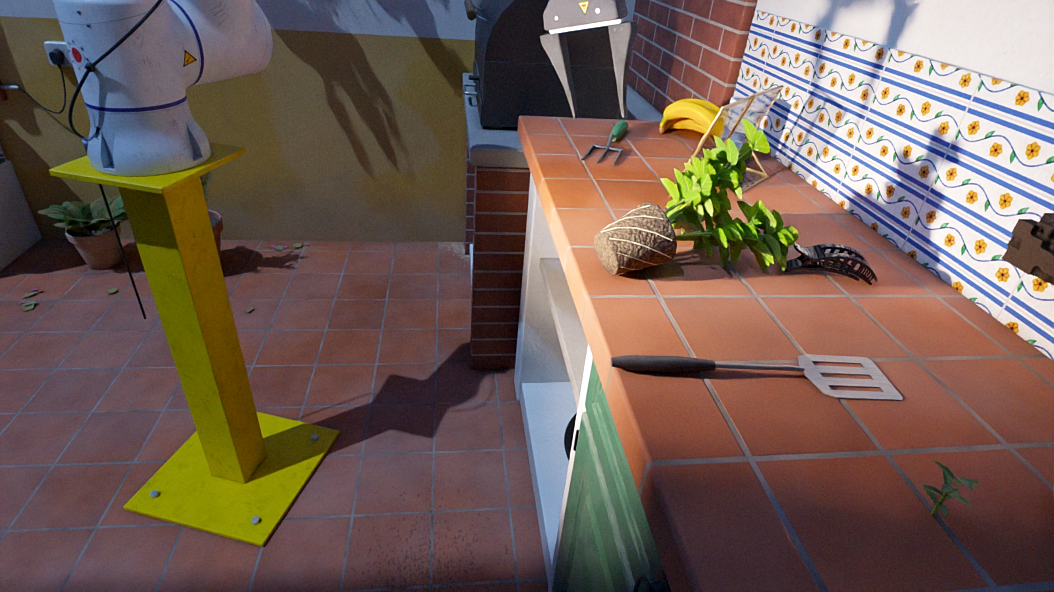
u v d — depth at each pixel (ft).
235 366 4.495
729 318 2.425
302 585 4.243
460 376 6.344
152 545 4.416
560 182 3.604
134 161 3.264
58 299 6.999
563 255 2.970
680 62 5.947
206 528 4.529
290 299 7.359
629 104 6.775
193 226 3.789
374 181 8.333
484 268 5.764
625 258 2.530
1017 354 2.351
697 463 1.735
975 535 1.582
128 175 3.293
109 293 7.182
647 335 2.279
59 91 7.221
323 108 7.708
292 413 5.695
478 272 5.781
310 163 8.086
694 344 2.250
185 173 3.400
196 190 3.759
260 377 6.097
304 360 6.380
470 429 5.688
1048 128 2.342
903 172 3.106
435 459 5.338
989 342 2.413
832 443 1.846
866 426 1.924
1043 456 1.861
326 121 7.804
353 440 5.459
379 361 6.459
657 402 1.952
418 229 8.821
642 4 7.099
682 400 1.970
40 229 8.140
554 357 5.807
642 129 4.743
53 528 4.469
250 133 7.772
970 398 2.088
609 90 5.445
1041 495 1.720
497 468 5.302
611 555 2.334
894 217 3.171
